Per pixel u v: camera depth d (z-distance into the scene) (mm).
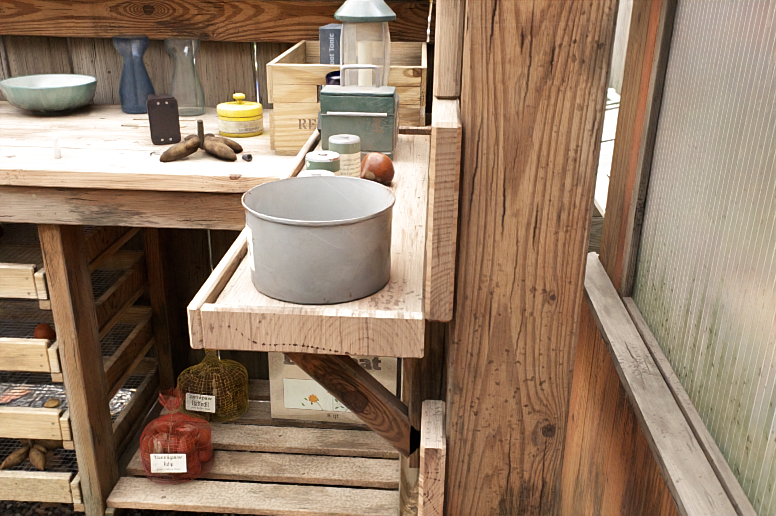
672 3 803
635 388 757
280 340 521
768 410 558
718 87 677
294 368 1721
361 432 1741
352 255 533
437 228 491
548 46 454
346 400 617
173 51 1570
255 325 518
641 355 808
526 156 480
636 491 779
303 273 532
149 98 1357
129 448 1711
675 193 782
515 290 516
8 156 1285
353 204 622
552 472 569
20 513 1725
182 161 1270
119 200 1239
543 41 454
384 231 551
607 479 900
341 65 976
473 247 506
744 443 597
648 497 739
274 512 1504
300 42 1584
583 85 462
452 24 520
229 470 1610
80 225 1366
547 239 500
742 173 618
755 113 598
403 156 953
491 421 556
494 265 510
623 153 952
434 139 470
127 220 1251
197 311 518
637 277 910
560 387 541
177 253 1915
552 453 563
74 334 1364
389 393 627
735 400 616
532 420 554
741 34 633
